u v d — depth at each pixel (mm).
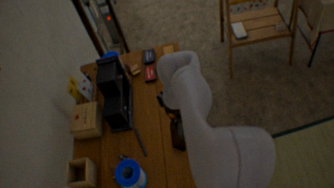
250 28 1991
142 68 1371
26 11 1163
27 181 935
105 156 1131
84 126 1135
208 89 475
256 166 305
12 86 955
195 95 435
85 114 1169
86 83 1270
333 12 1499
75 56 1703
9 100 930
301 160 1643
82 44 1884
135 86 1314
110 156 1127
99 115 1201
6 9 986
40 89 1170
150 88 1290
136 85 1317
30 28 1186
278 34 1907
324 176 1544
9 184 821
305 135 1734
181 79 501
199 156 325
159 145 1115
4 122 881
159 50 1418
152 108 1224
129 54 1446
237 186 303
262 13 2061
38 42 1251
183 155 1070
